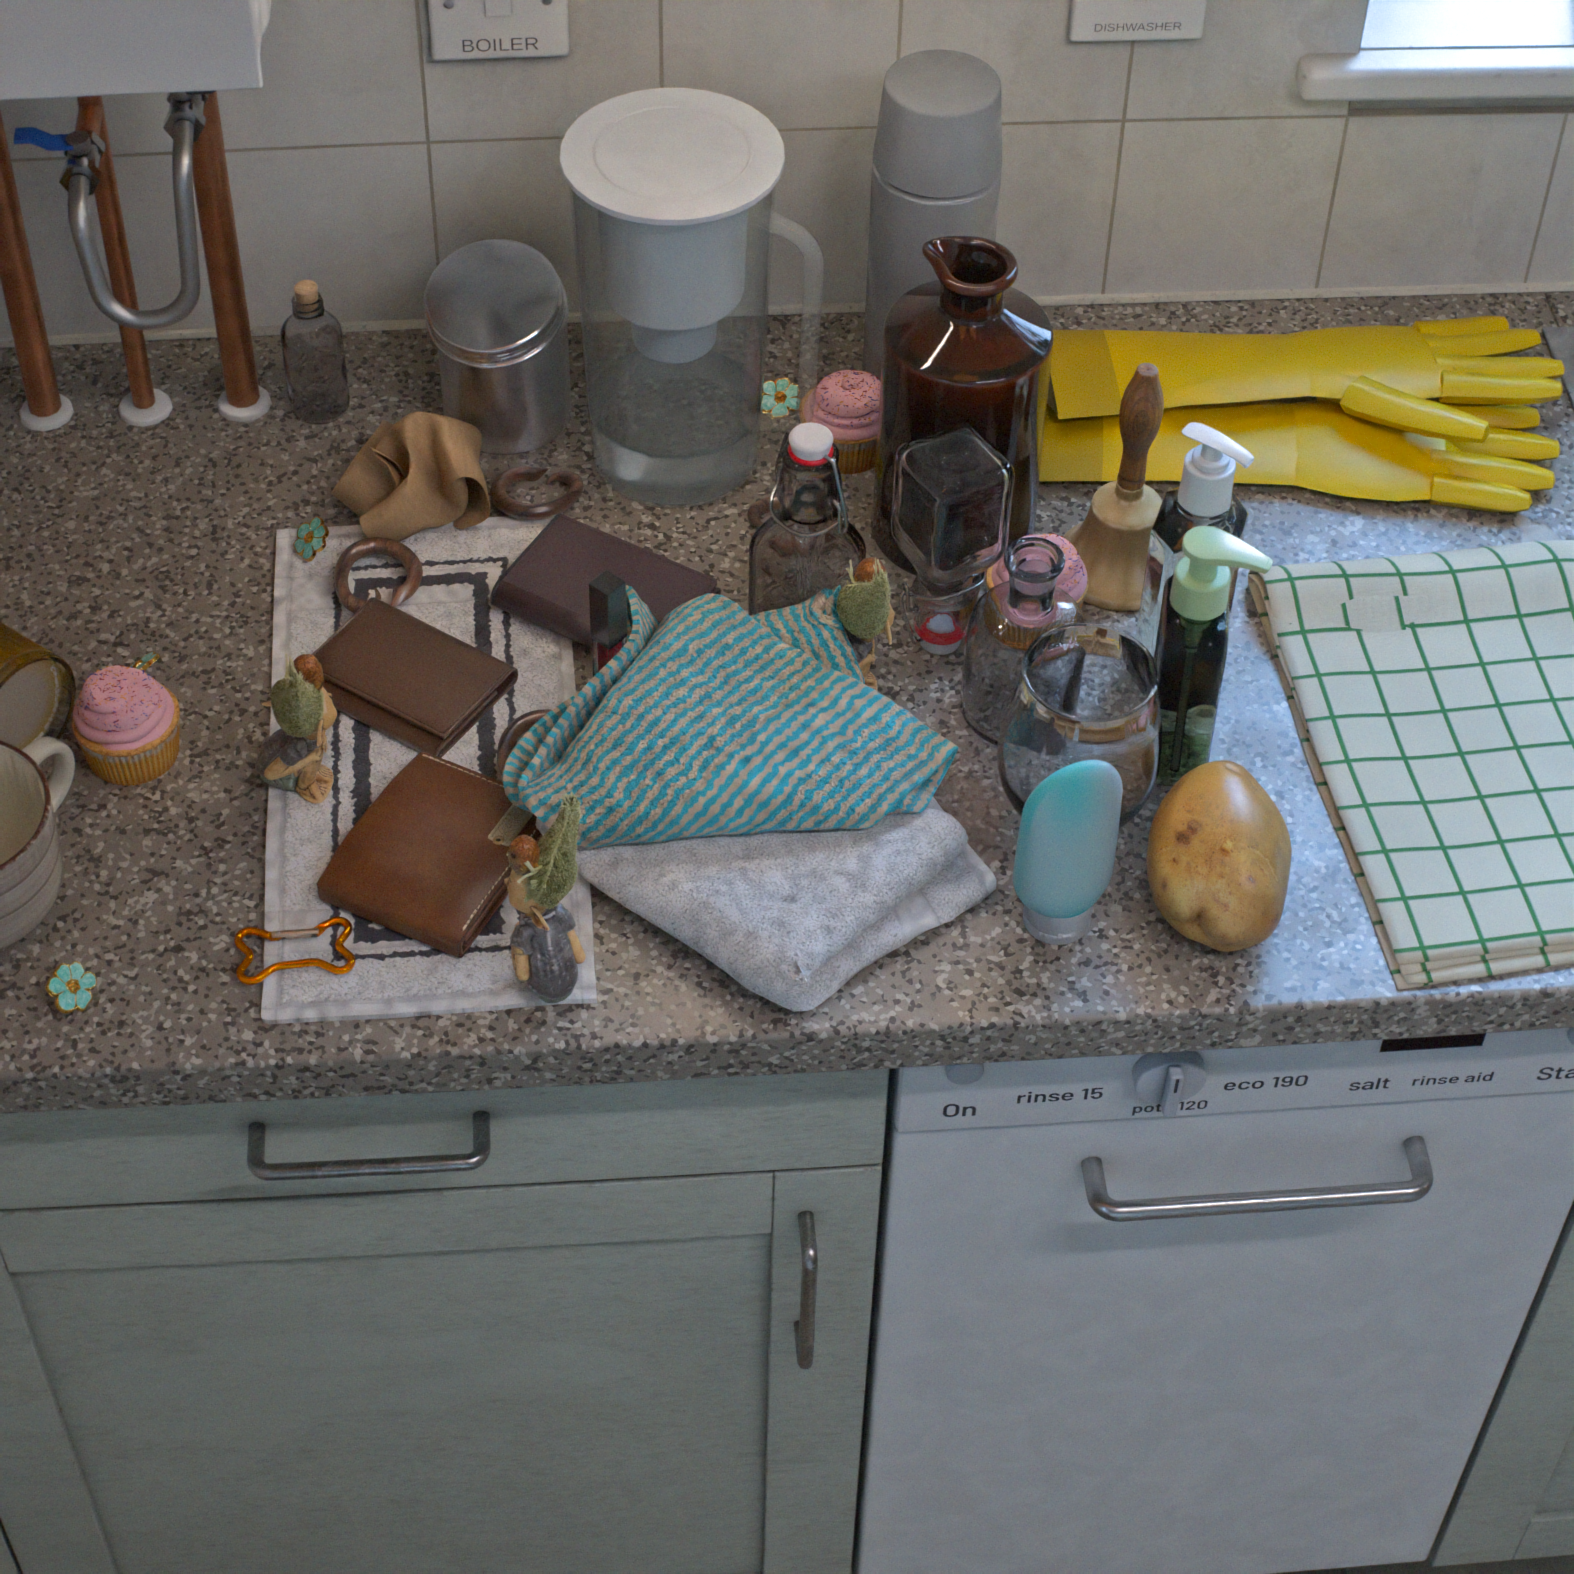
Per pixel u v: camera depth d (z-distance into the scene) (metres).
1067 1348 1.912
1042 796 1.523
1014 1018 1.572
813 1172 1.732
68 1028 1.551
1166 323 1.974
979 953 1.601
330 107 1.819
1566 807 1.676
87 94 1.429
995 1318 1.875
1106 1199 1.723
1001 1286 1.846
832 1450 1.988
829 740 1.626
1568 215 1.967
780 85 1.837
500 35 1.780
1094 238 1.950
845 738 1.631
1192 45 1.839
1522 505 1.841
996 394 1.687
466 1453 1.964
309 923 1.599
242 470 1.853
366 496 1.797
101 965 1.581
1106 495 1.771
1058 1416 1.980
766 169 1.686
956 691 1.735
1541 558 1.798
